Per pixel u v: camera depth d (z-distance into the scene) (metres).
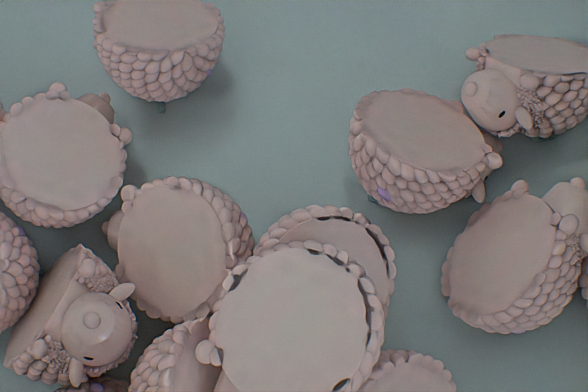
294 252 0.276
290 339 0.267
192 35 0.348
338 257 0.271
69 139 0.340
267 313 0.272
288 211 0.369
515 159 0.375
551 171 0.372
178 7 0.368
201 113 0.388
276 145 0.381
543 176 0.372
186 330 0.292
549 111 0.334
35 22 0.411
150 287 0.327
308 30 0.403
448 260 0.345
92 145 0.345
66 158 0.335
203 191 0.314
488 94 0.332
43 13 0.413
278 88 0.392
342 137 0.382
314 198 0.371
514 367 0.341
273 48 0.400
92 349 0.286
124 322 0.296
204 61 0.348
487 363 0.342
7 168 0.318
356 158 0.330
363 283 0.266
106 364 0.298
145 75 0.342
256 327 0.272
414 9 0.406
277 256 0.278
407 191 0.323
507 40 0.367
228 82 0.394
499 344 0.345
